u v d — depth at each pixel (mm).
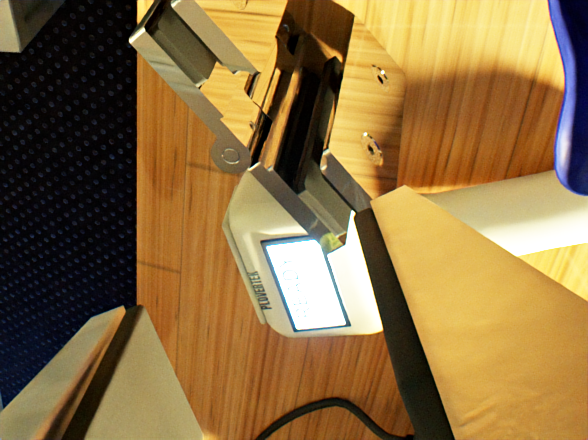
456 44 339
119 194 1733
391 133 310
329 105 327
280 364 461
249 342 460
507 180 343
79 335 69
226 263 437
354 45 330
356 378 447
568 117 208
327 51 361
